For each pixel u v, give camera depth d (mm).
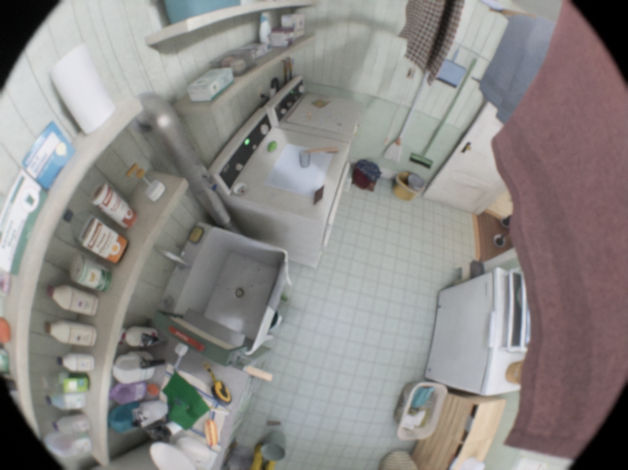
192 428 554
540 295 90
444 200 2241
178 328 631
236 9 400
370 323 1688
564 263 71
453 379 1056
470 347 1056
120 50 249
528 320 690
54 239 259
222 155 1025
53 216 172
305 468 1014
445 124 1512
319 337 1620
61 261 291
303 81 1582
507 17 168
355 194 2286
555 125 79
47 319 201
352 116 1498
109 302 398
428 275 1905
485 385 736
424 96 1374
